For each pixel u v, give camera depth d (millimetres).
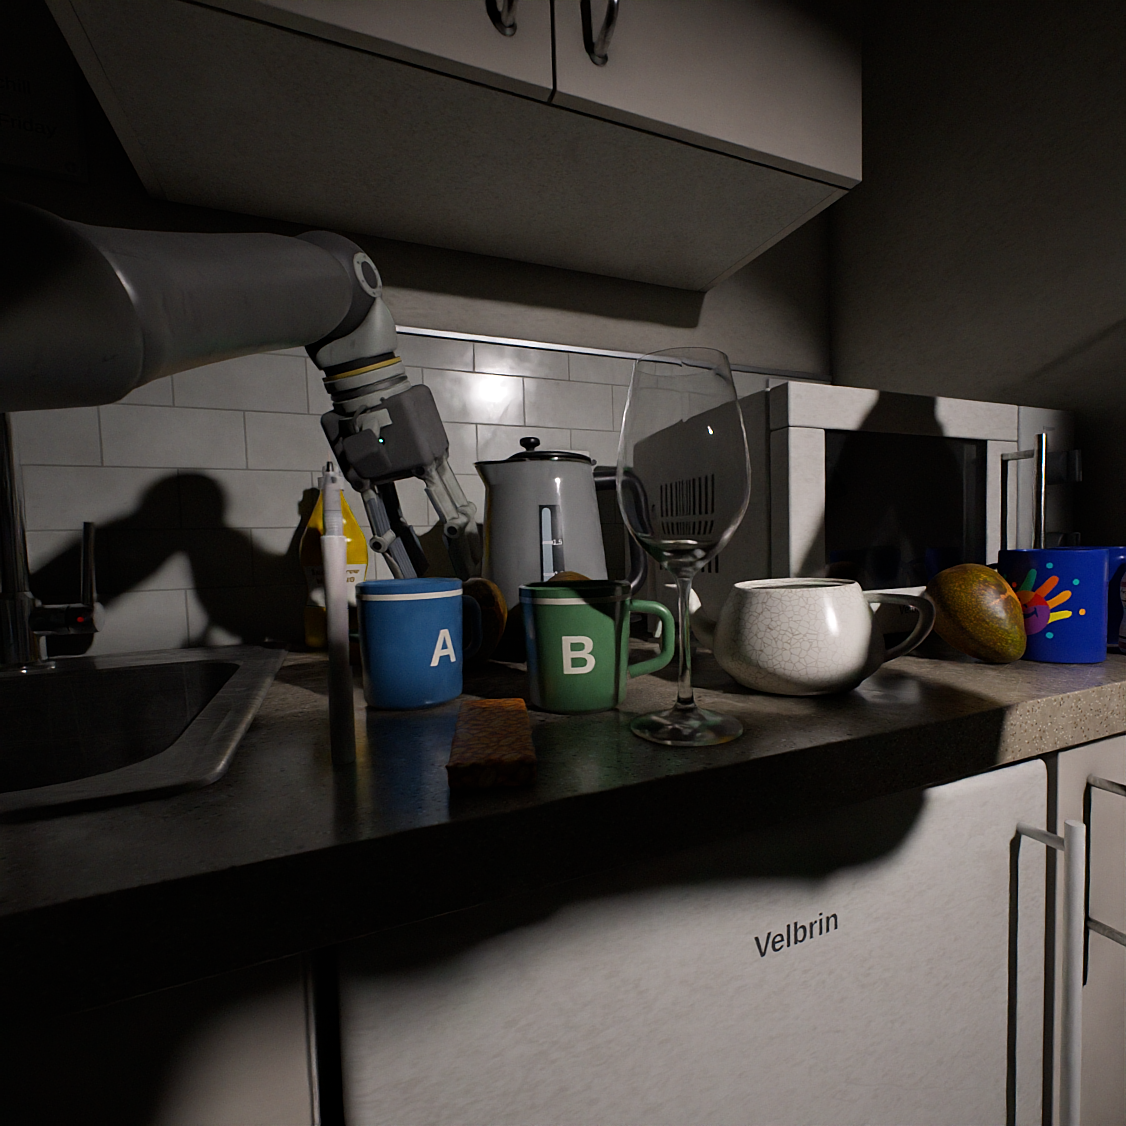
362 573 730
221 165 645
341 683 318
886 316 1010
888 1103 419
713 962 353
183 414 718
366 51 505
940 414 631
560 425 911
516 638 601
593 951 321
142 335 258
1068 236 758
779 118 655
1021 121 802
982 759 386
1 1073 225
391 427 454
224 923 217
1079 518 761
